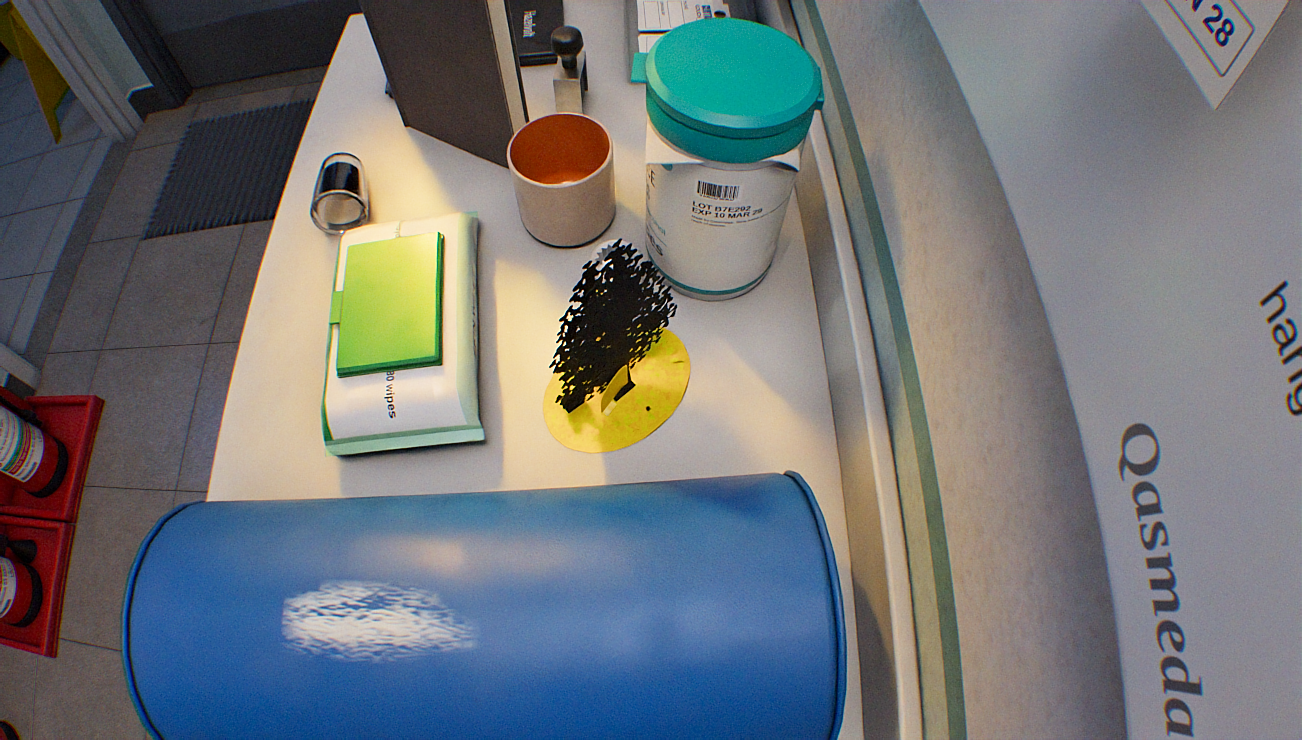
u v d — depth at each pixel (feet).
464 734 1.073
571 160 1.824
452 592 1.119
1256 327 0.385
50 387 5.014
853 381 1.420
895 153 1.233
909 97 1.136
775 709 1.073
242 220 5.646
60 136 6.496
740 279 1.634
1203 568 0.441
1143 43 0.472
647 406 1.602
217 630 1.081
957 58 0.858
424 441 1.504
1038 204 0.702
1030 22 0.656
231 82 6.569
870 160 1.378
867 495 1.331
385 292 1.525
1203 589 0.438
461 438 1.507
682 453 1.555
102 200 5.939
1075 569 0.693
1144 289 0.527
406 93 1.857
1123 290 0.559
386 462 1.560
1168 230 0.484
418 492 1.529
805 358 1.648
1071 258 0.646
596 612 1.096
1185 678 0.443
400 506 1.304
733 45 1.249
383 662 1.070
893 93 1.209
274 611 1.099
